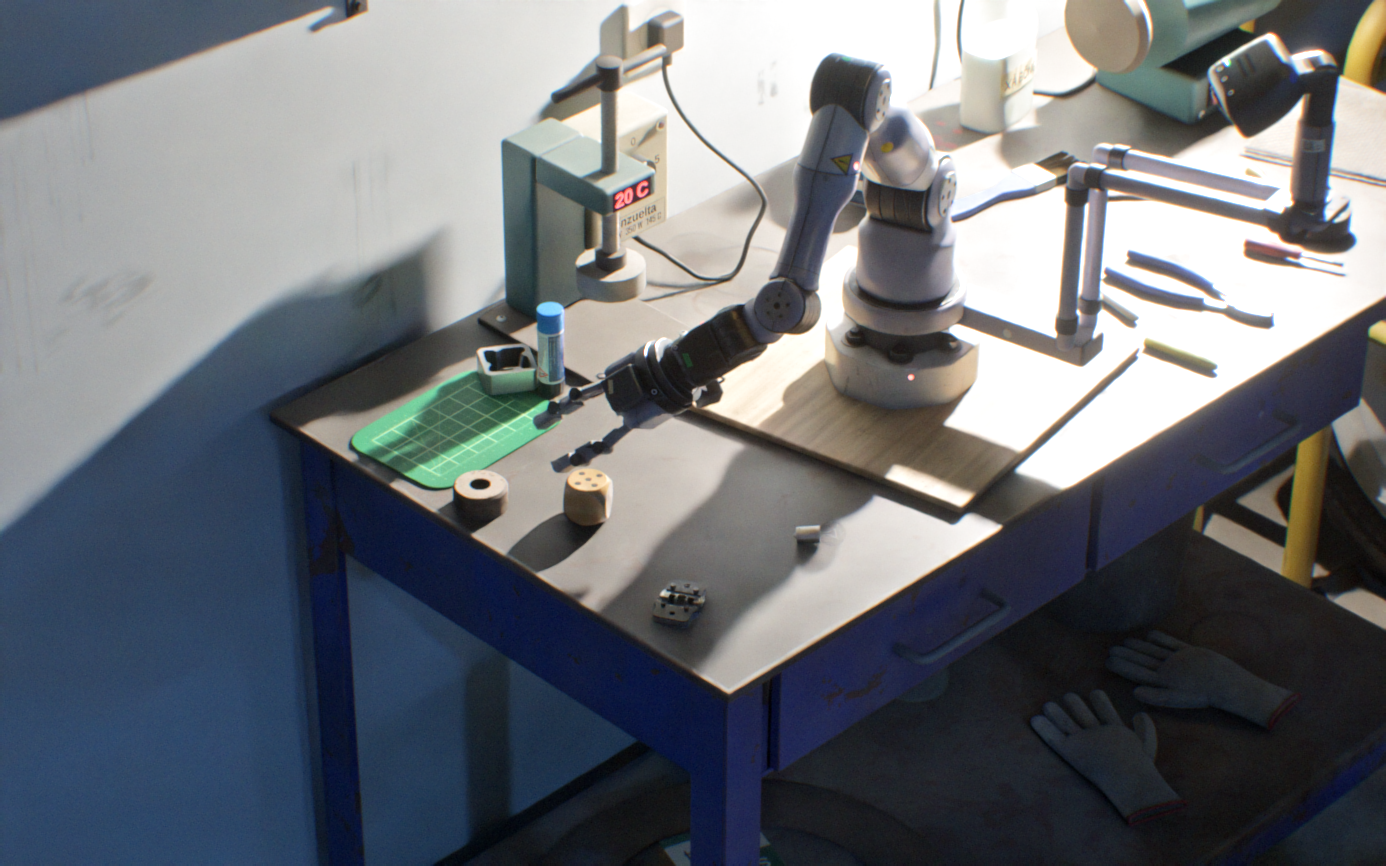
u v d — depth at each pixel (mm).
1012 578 3312
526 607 3246
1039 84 3959
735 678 3048
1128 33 3769
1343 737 4073
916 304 3357
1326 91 3006
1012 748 4050
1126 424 3386
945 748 4049
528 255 3475
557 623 3219
